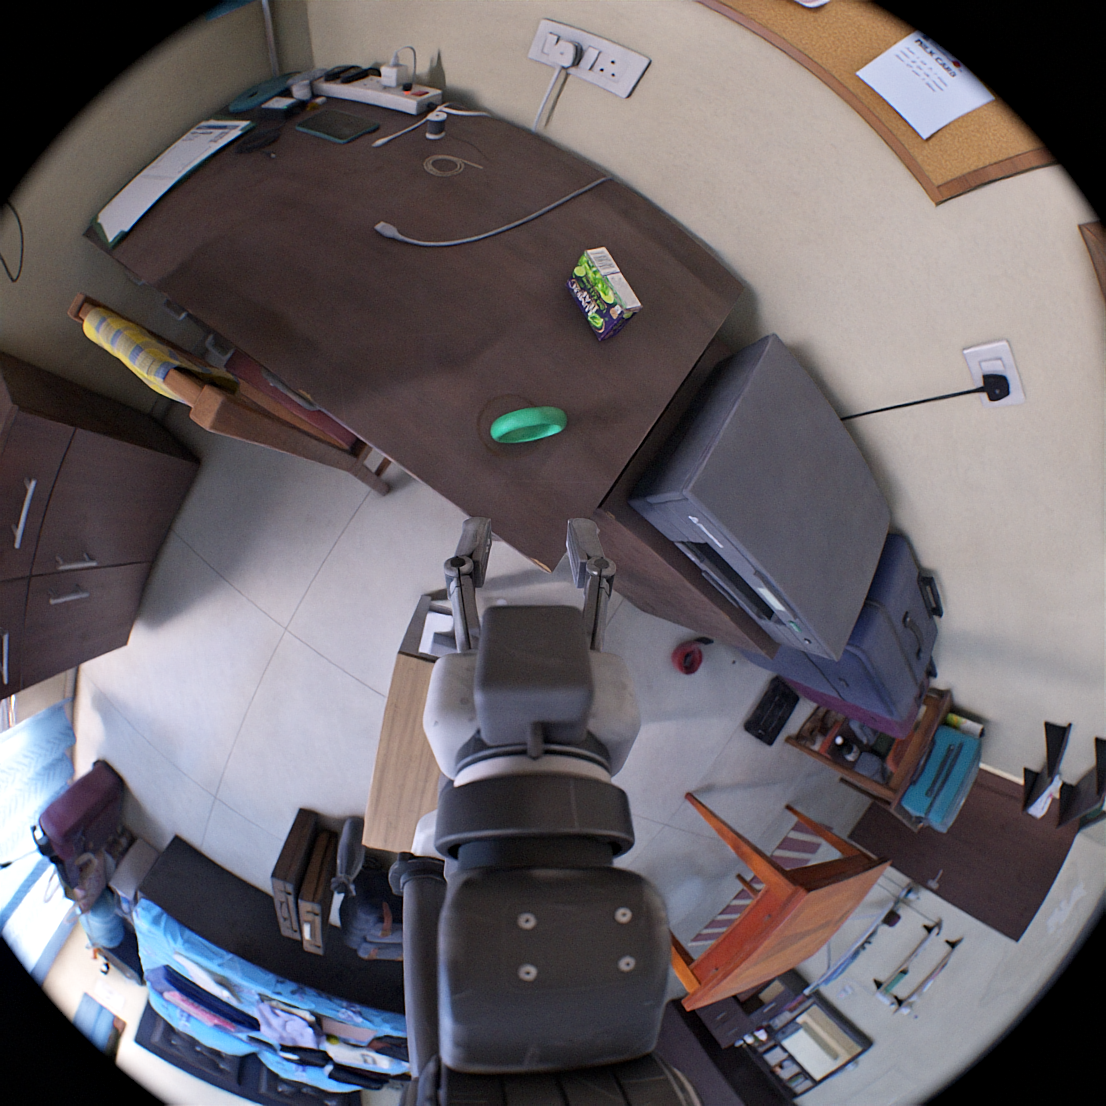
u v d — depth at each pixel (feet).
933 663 2.788
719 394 1.579
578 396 1.297
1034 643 1.386
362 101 0.802
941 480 1.554
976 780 4.393
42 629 1.074
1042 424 0.634
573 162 1.183
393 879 1.098
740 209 1.139
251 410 0.839
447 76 0.813
